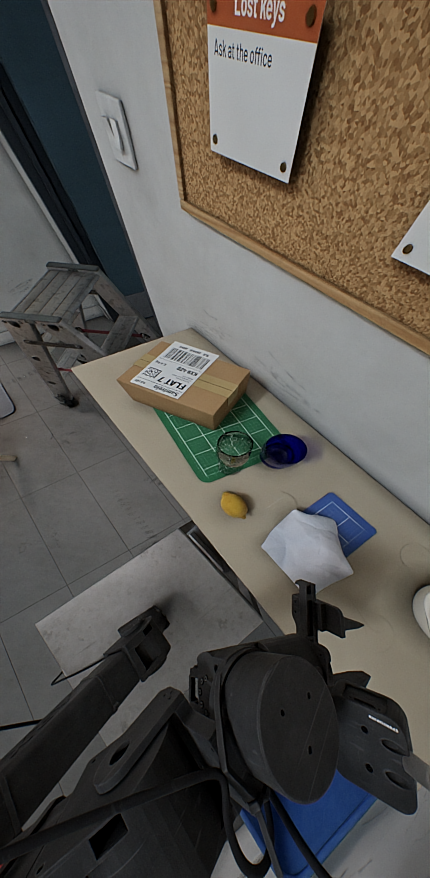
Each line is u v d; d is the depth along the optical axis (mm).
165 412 599
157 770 134
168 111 315
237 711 144
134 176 478
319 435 589
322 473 543
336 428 530
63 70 815
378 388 372
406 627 417
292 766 125
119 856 114
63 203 1130
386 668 391
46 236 1318
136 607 476
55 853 117
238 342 605
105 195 1141
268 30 193
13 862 125
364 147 205
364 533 484
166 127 348
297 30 181
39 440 1371
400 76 169
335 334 366
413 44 157
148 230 574
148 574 503
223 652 194
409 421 369
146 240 613
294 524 448
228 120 260
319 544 412
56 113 882
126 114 388
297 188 265
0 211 1156
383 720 154
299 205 275
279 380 577
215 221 380
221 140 280
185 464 540
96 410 1479
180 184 383
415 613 403
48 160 998
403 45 160
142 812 123
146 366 529
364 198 228
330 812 667
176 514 1212
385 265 251
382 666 392
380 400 385
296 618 264
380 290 271
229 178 319
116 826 123
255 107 233
